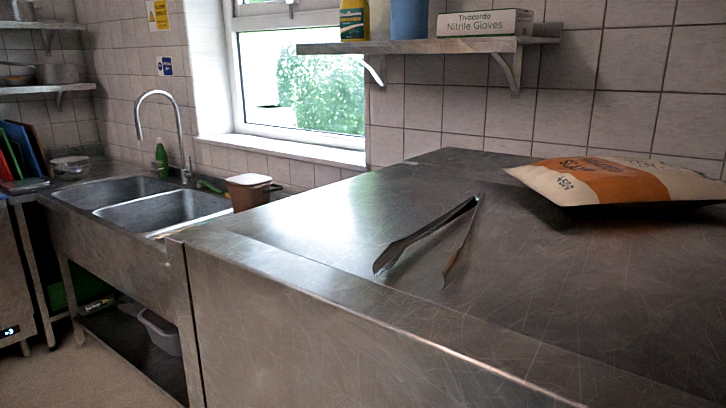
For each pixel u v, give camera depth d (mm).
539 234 497
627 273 407
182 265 506
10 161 2515
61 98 2942
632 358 294
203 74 2375
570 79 1251
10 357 2544
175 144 2606
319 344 387
